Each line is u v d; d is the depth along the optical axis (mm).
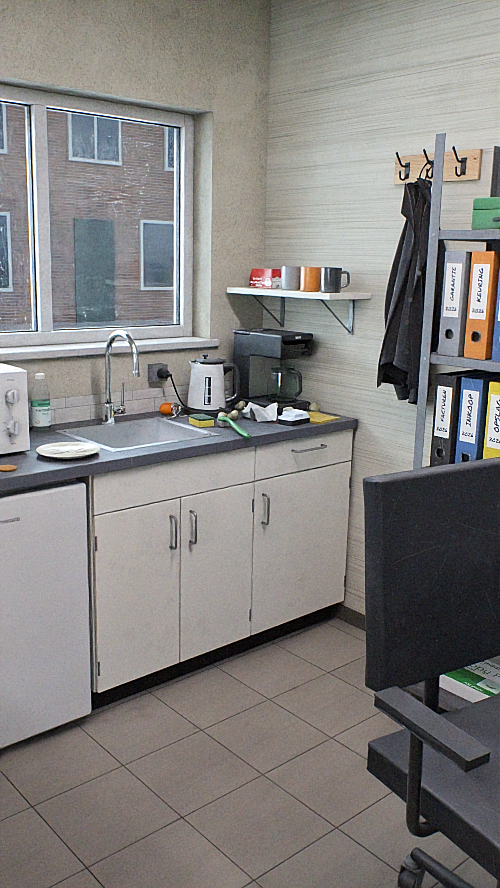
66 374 3018
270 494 3013
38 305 3043
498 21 2577
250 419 3172
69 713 2584
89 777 2386
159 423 3122
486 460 1813
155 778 2389
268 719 2711
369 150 3039
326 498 3228
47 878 1990
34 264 3016
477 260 2382
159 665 2806
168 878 2001
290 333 3288
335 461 3223
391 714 1501
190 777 2397
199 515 2801
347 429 3206
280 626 3293
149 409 3276
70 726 2643
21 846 2097
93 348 3040
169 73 3069
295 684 2940
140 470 2599
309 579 3251
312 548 3228
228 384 3529
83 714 2621
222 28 3189
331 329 3307
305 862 2066
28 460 2465
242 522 2944
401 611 1683
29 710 2482
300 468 3095
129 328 3310
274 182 3446
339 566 3362
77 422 3040
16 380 2462
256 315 3586
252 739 2596
